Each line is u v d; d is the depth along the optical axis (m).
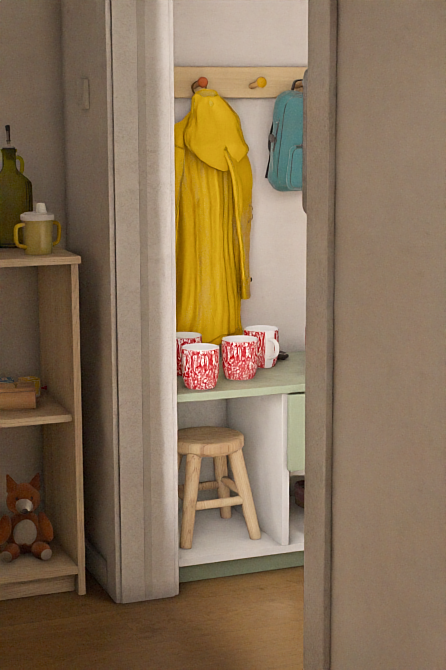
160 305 2.853
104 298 2.861
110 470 2.907
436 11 1.524
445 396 1.563
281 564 3.148
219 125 3.158
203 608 2.908
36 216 2.849
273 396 3.093
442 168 1.535
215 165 3.188
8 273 3.133
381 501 1.734
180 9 3.197
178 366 3.125
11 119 3.096
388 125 1.649
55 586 2.997
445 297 1.548
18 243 2.858
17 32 3.069
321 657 1.915
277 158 3.265
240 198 3.217
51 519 3.193
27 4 3.066
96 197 2.915
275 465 3.109
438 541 1.601
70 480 2.989
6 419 2.888
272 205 3.366
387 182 1.661
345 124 1.759
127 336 2.838
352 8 1.718
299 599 2.959
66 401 2.975
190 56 3.225
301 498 3.388
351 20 1.723
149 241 2.821
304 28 3.318
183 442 3.098
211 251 3.231
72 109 3.055
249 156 3.322
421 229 1.589
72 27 3.008
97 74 2.843
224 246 3.254
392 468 1.700
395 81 1.625
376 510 1.750
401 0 1.598
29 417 2.905
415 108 1.584
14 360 3.172
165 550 2.952
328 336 1.832
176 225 3.160
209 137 3.159
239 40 3.263
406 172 1.614
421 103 1.570
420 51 1.564
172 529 2.949
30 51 3.086
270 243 3.381
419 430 1.627
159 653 2.674
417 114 1.580
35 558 3.033
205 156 3.172
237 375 3.078
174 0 3.188
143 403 2.875
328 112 1.778
